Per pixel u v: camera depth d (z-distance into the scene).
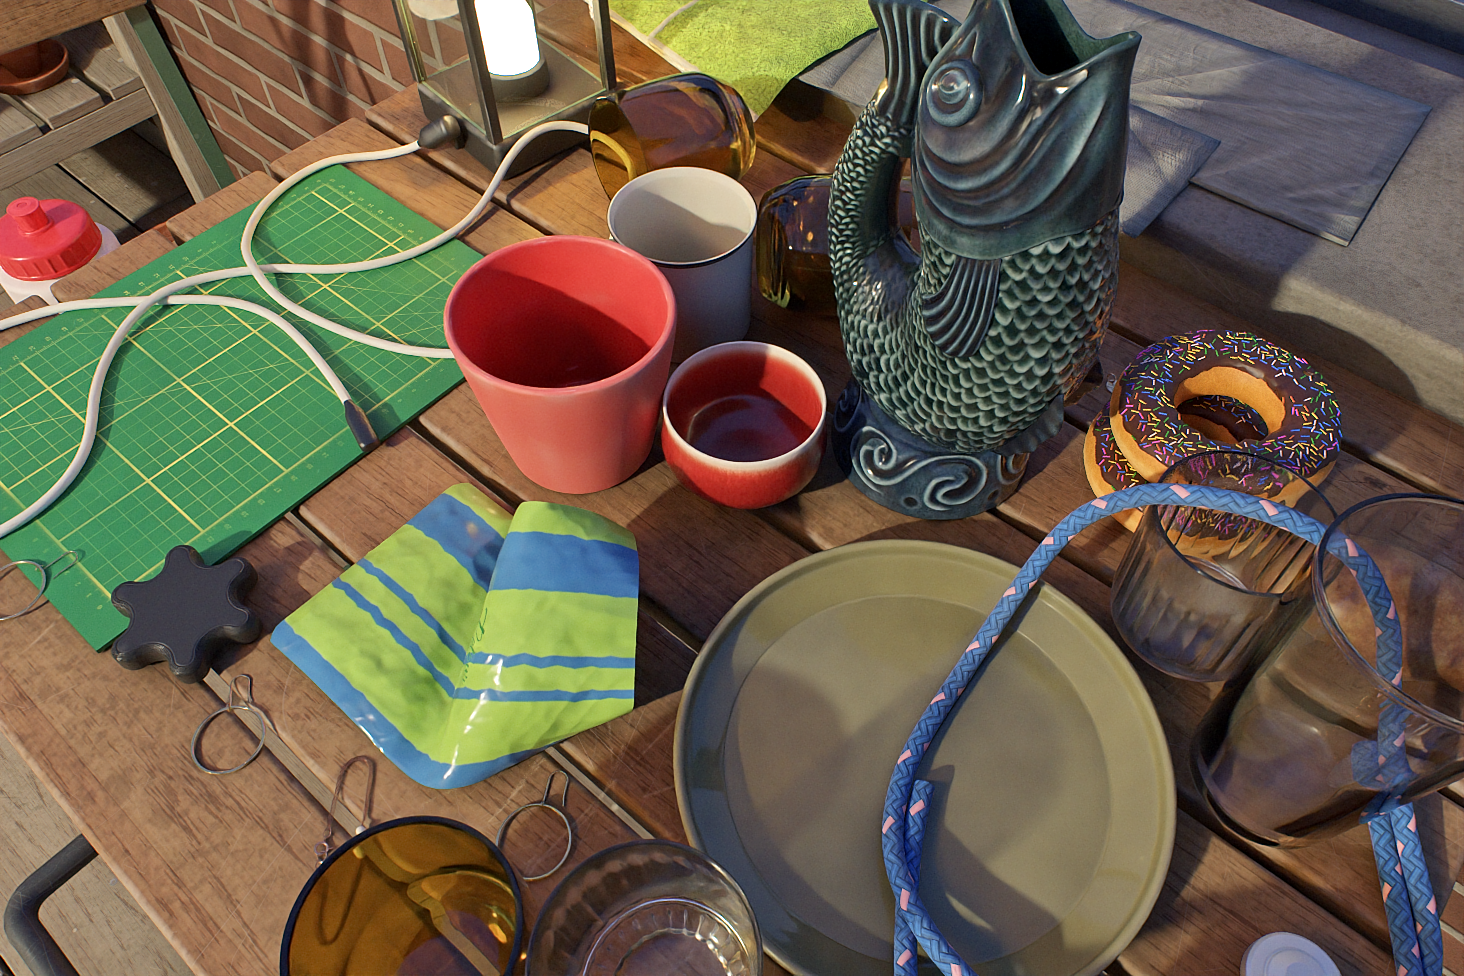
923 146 0.401
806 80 0.687
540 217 0.668
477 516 0.515
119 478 0.538
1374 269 0.581
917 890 0.408
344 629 0.473
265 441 0.553
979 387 0.445
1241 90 0.682
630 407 0.478
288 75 1.344
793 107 0.739
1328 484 0.542
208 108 1.614
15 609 0.497
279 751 1.226
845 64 0.695
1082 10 0.741
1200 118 0.660
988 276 0.405
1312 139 0.649
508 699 0.427
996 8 0.357
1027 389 0.438
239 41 1.379
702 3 0.725
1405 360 0.564
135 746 0.456
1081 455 0.553
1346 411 0.572
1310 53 0.711
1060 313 0.412
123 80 1.523
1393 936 0.405
